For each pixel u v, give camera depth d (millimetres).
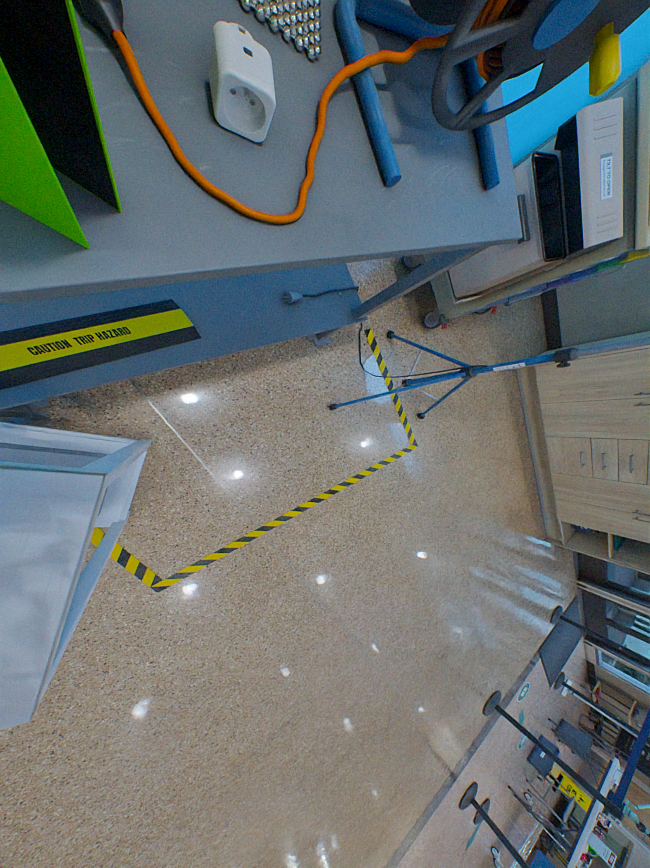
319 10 295
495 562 2460
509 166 506
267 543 1265
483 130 438
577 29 298
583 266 916
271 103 255
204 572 1137
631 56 744
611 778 3446
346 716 1745
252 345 811
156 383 949
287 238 324
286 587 1357
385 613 1782
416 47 325
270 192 307
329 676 1609
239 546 1196
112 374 657
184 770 1232
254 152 293
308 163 316
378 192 376
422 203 418
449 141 425
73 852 1050
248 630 1286
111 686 1026
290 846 1669
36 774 950
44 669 295
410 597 1893
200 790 1290
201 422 1041
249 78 238
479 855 3518
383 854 2260
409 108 380
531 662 3371
